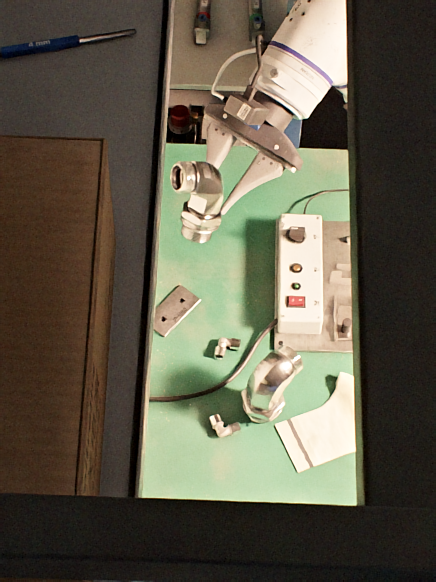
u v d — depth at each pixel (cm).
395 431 50.6
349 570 45.3
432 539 45.7
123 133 102.1
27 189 83.3
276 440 173.8
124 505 46.1
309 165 197.3
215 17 204.2
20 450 74.1
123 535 45.5
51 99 103.7
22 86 104.3
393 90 59.3
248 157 197.9
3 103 103.4
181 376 178.4
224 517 46.0
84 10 108.6
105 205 85.8
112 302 94.2
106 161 84.8
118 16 108.3
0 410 75.3
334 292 185.1
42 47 105.5
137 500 46.2
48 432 74.7
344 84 173.3
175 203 193.2
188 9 204.9
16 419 75.1
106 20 108.1
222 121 172.3
